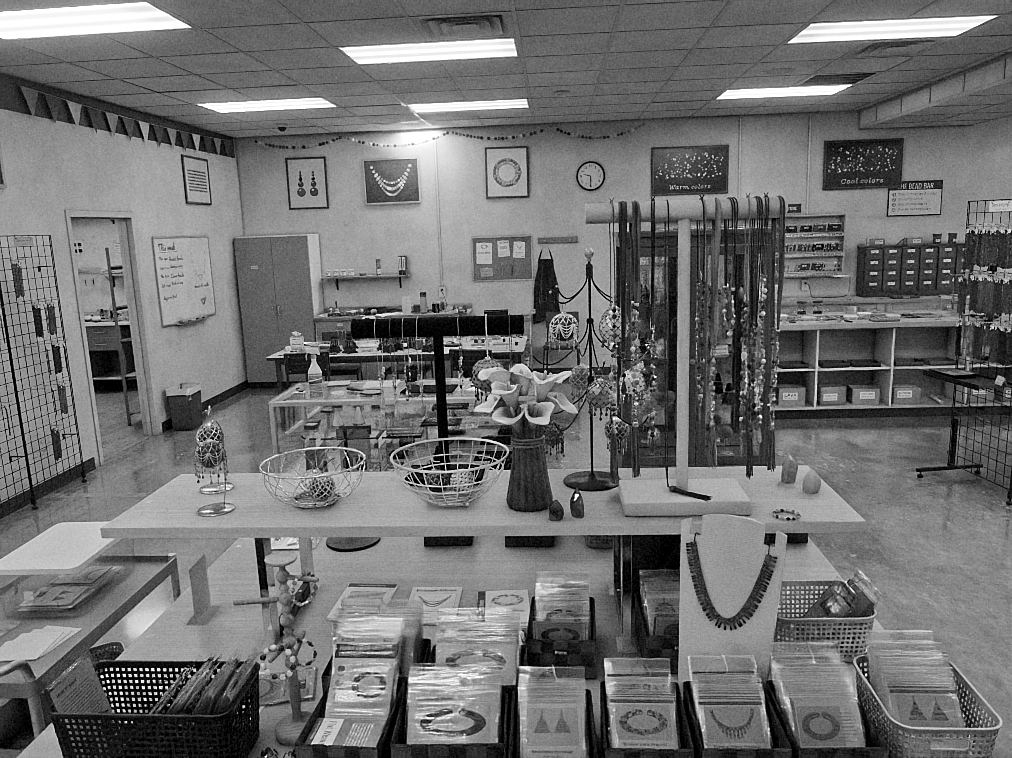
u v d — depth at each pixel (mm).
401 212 9447
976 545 4327
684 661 1588
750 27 4915
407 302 9151
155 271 7459
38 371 5735
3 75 5417
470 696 1451
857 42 5409
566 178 9246
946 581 3917
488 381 1947
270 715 1591
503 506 1828
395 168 9334
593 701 1602
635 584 2006
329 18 4376
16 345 5504
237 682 1391
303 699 1643
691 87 7037
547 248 9420
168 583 4216
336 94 6766
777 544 1508
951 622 3520
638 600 1866
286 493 1791
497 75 6174
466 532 1722
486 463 4506
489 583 2155
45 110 5869
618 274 4420
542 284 9450
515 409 1744
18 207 5552
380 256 9567
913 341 7344
